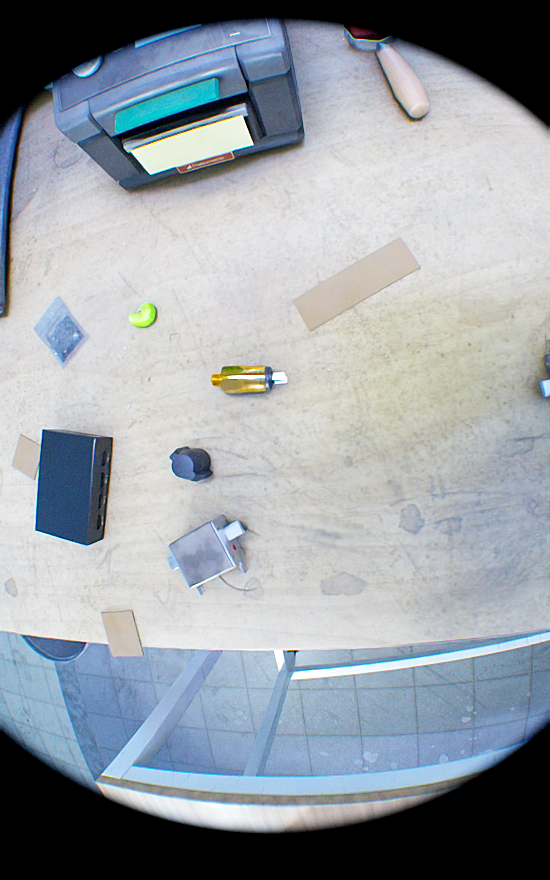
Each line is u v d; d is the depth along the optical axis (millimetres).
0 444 397
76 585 369
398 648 1115
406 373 297
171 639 342
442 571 288
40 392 383
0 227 384
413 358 296
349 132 310
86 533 334
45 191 392
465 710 1057
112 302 363
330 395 311
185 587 339
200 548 305
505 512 277
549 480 270
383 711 1119
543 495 271
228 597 329
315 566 312
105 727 1370
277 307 323
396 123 300
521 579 273
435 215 293
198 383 340
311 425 315
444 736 1068
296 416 318
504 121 277
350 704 1145
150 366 351
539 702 997
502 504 278
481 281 284
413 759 1087
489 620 278
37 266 389
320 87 317
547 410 271
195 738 1273
